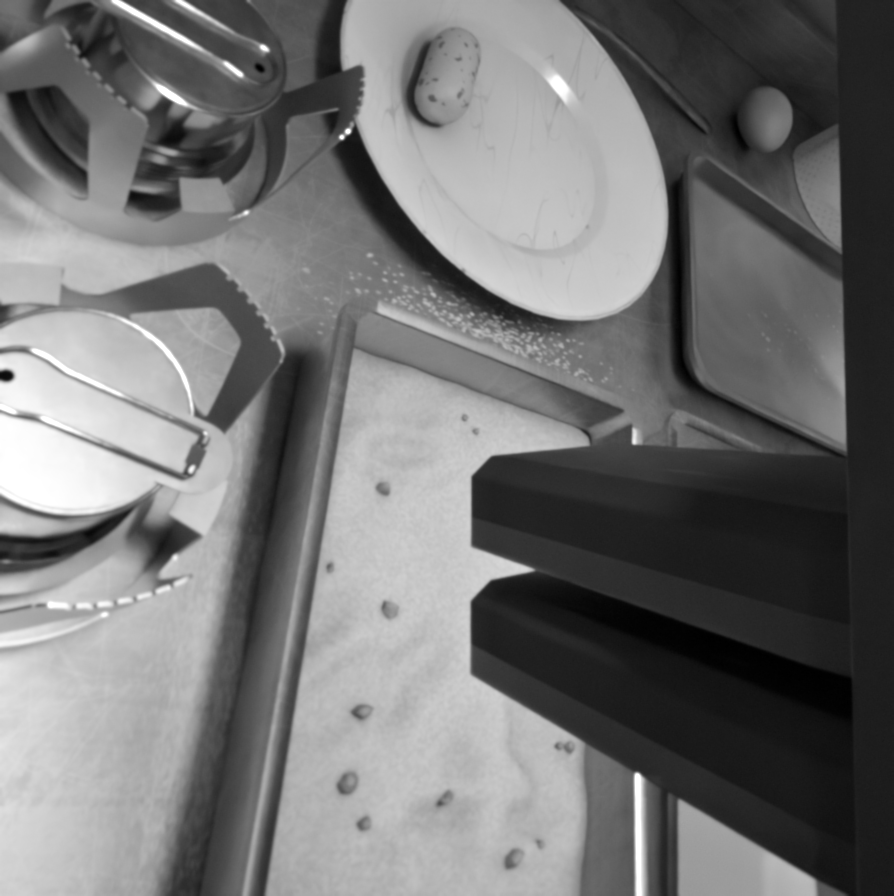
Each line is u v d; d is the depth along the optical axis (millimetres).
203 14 335
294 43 439
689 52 733
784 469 83
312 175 419
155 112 323
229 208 348
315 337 390
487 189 495
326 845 303
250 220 387
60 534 262
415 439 387
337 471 353
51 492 247
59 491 248
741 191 682
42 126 337
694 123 698
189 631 313
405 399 389
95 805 277
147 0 322
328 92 383
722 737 65
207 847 295
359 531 351
